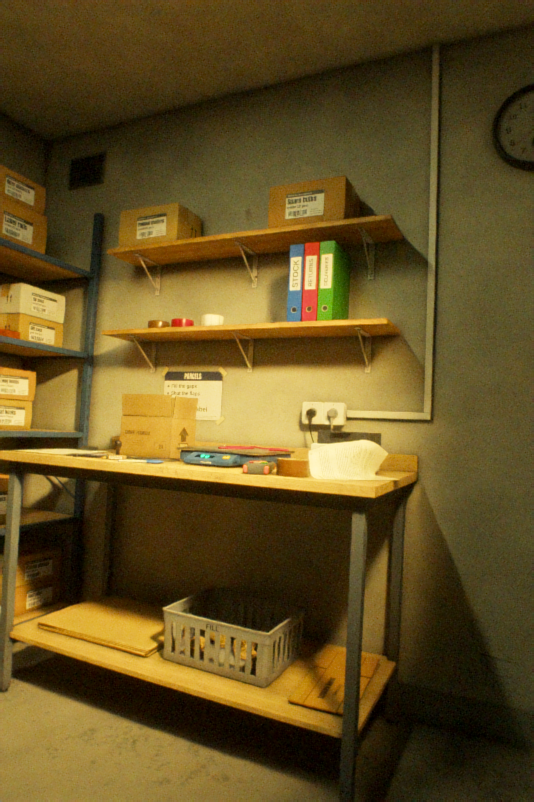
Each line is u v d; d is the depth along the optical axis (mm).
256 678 1635
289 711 1497
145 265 2509
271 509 2176
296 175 2231
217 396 2314
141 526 2442
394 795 1471
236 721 1824
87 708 1851
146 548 2422
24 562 2361
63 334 2729
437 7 1822
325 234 2000
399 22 1904
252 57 2137
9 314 2356
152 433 2014
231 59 2155
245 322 2285
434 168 1971
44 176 2861
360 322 1841
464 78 1964
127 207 2607
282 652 1722
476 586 1832
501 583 1799
